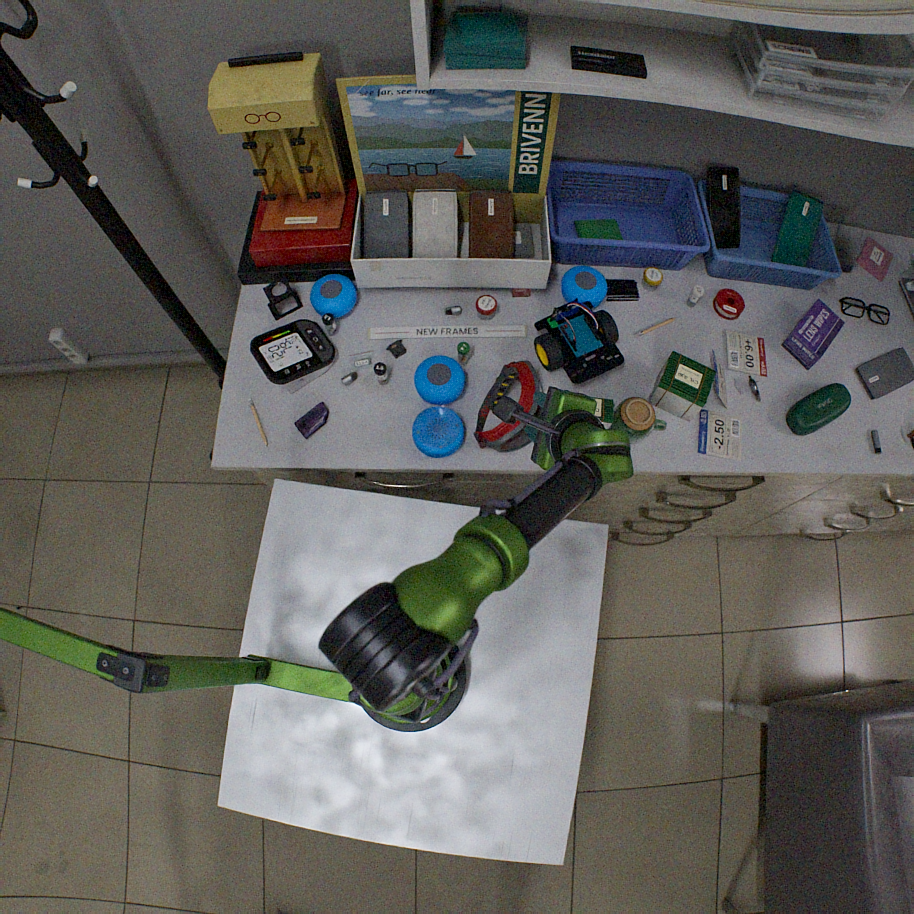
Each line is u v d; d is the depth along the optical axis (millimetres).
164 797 1603
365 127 899
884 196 1108
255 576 976
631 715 1690
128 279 1510
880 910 895
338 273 1128
